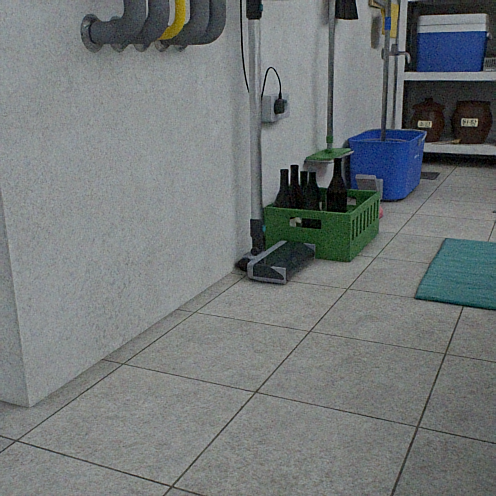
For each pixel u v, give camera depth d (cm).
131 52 133.6
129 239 139.9
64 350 124.1
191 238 164.9
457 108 350.0
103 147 128.5
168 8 122.9
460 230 227.6
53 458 102.0
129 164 137.1
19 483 96.2
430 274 180.1
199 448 104.0
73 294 124.8
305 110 230.8
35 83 109.9
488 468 97.8
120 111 132.3
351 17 243.8
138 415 113.8
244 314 157.3
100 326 133.7
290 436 106.8
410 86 381.6
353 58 277.8
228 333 146.7
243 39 180.0
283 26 204.7
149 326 151.0
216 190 174.7
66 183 119.7
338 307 160.6
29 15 107.1
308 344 140.5
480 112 342.8
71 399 119.6
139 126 138.9
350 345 139.6
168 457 101.8
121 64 131.0
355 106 288.3
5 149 105.4
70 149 119.7
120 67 130.8
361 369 129.0
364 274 184.2
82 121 121.9
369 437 106.2
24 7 105.9
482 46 334.3
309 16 224.7
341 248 194.5
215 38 145.6
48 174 115.1
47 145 114.1
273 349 138.4
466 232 225.0
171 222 155.1
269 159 205.6
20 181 109.1
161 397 119.7
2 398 119.5
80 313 127.3
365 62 295.7
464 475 96.2
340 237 193.7
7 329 113.9
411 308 159.2
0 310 113.3
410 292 169.8
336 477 96.3
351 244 194.7
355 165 273.5
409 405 115.6
